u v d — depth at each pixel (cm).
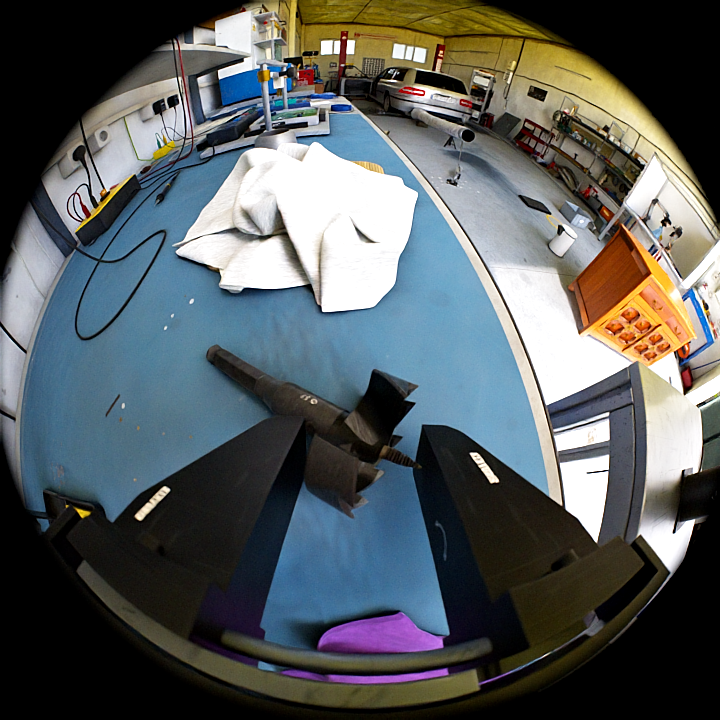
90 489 7.6
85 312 13.6
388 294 15.8
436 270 17.2
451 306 15.9
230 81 48.4
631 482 10.5
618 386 16.0
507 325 15.9
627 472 11.5
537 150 322.4
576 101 148.7
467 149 267.0
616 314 95.9
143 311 14.1
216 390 12.3
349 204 19.3
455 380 13.7
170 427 11.1
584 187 282.8
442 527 5.4
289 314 14.7
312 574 8.8
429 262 17.5
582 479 87.8
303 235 13.2
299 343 13.9
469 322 15.5
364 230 15.8
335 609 7.9
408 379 13.5
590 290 118.5
